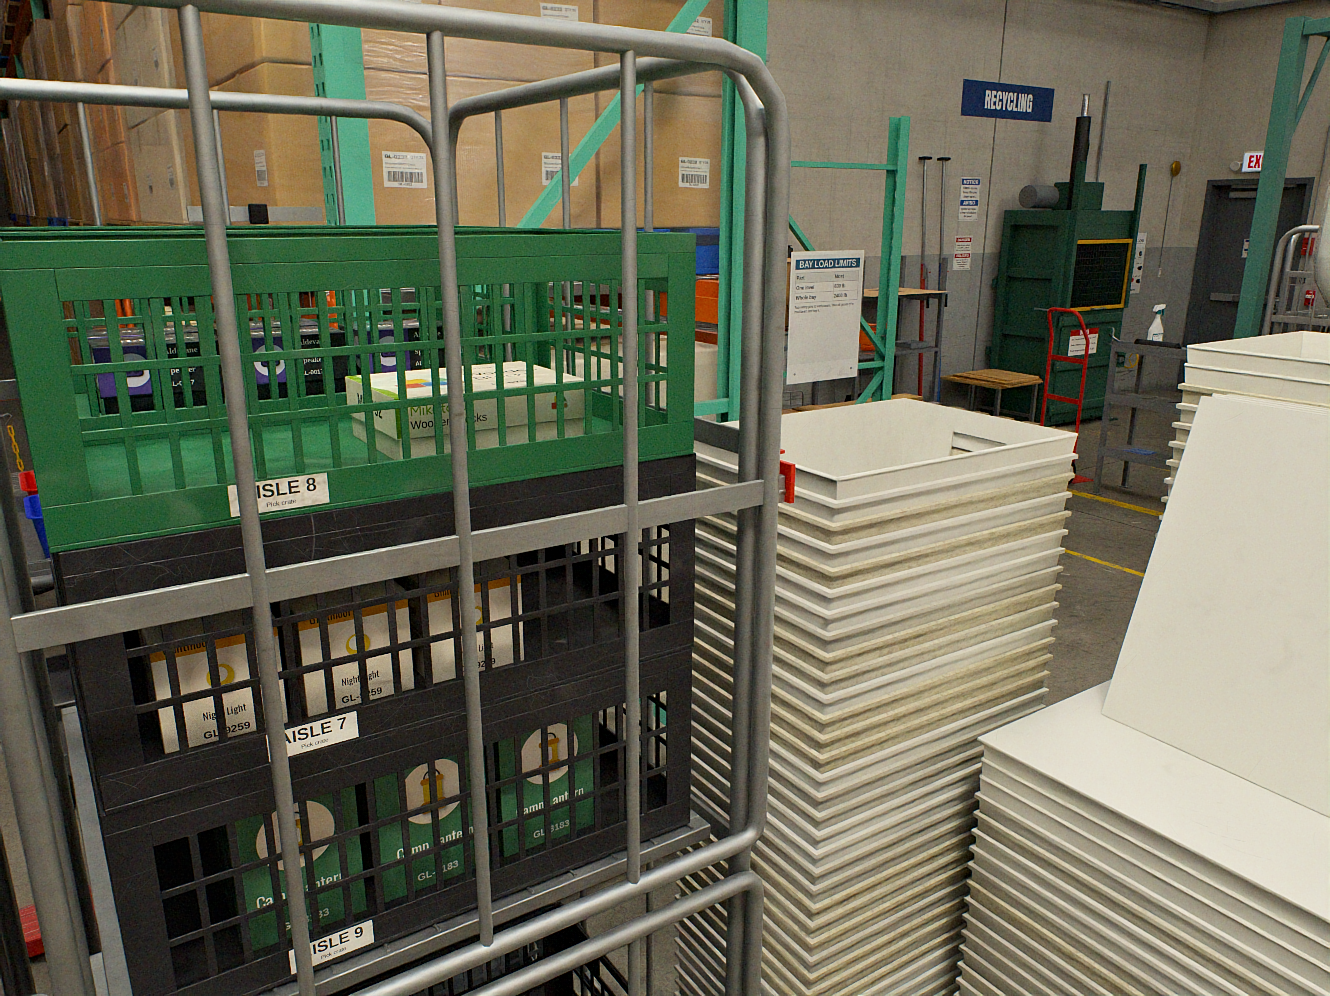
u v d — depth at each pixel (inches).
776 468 38.00
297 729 32.92
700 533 56.30
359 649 33.51
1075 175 317.57
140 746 30.26
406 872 36.66
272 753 29.78
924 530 50.16
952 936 60.52
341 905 37.68
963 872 59.98
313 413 30.82
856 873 53.92
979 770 58.23
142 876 31.30
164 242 27.47
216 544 30.09
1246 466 51.46
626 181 31.76
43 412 26.86
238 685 31.50
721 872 60.49
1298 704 48.13
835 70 290.31
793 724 51.61
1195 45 382.95
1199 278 402.87
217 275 25.80
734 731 42.01
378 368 45.18
